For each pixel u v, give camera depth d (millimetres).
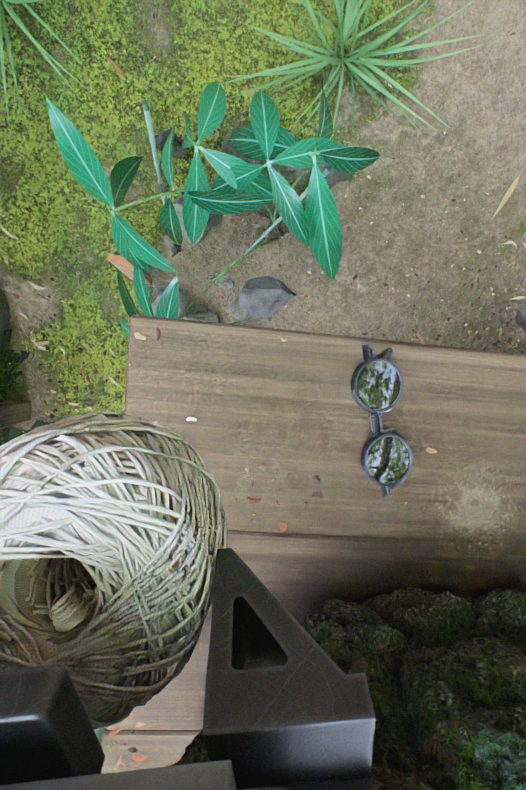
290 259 989
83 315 1056
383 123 840
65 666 97
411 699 299
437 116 835
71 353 1070
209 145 856
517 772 234
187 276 1004
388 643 355
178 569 97
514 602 380
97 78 784
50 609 106
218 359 425
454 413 451
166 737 452
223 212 632
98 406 1089
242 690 84
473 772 241
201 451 431
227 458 434
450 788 244
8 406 958
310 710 81
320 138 591
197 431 429
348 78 799
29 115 812
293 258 988
